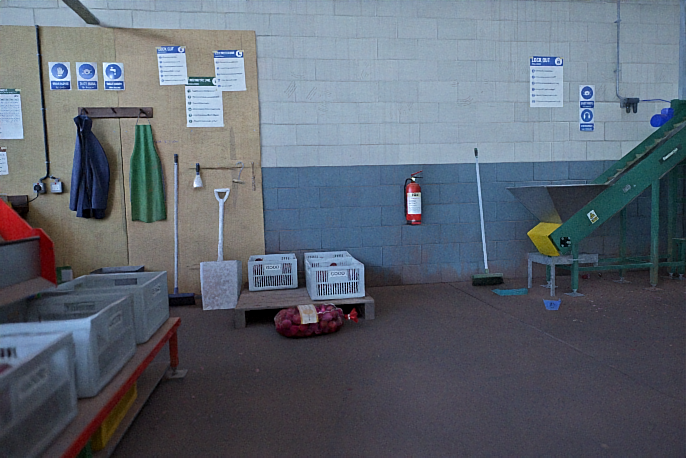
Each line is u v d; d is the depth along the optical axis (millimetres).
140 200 3939
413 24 4214
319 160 4173
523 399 1900
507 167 4442
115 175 3909
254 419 1798
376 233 4296
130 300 1697
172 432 1717
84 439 1168
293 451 1563
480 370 2223
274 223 4152
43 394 1071
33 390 1029
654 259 3822
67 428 1183
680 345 2487
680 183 4729
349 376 2199
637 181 3797
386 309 3467
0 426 953
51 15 3774
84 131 3692
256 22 4012
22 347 1202
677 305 3324
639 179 3799
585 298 3623
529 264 4051
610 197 3771
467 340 2681
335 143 4184
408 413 1809
